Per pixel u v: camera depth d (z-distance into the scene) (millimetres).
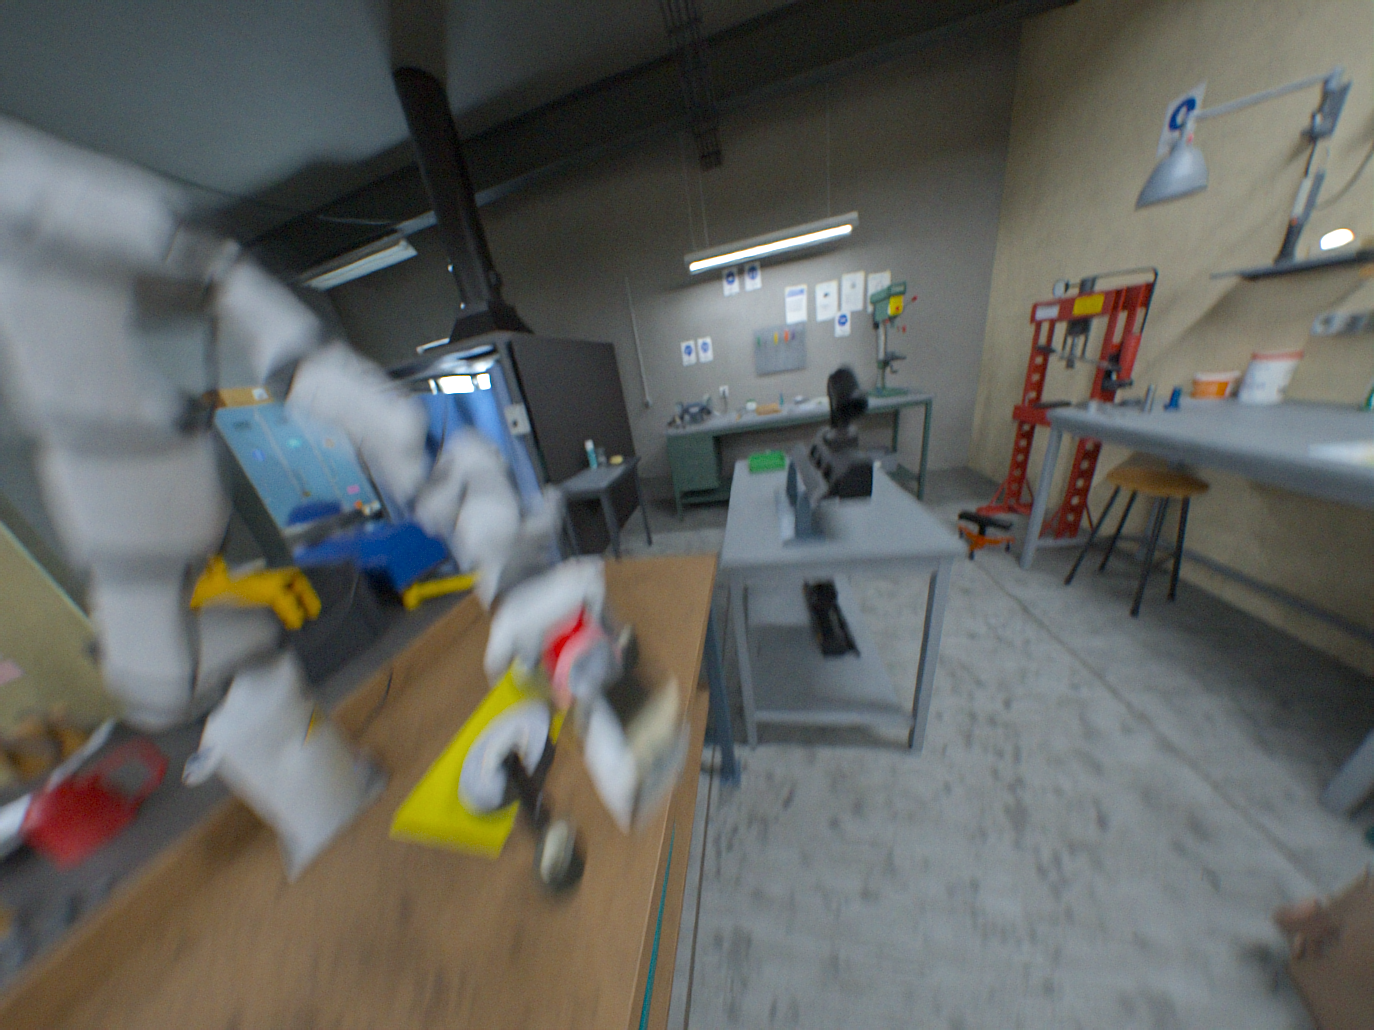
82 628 1554
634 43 2159
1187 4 1473
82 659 1561
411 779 513
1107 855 894
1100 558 1939
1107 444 2036
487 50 2014
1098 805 990
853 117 2705
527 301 3688
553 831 380
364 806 482
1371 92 1042
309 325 3852
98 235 221
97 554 280
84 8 1420
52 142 1935
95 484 263
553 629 309
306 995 321
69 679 1530
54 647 1498
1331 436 956
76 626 1541
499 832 429
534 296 3656
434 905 371
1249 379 1320
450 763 527
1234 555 1485
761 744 1355
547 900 362
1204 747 1059
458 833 435
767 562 1006
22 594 1433
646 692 236
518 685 655
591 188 3202
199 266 274
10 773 621
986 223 2797
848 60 2142
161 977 346
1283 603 1340
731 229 3135
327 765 455
